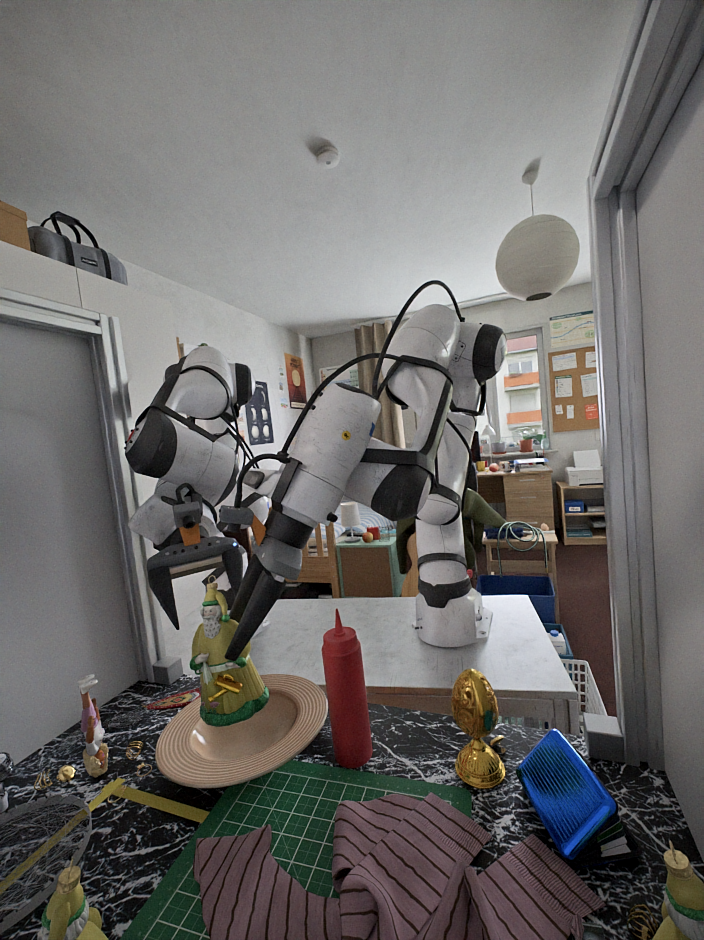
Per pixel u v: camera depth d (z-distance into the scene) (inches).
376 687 31.65
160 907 15.48
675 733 17.27
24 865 17.80
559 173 83.30
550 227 76.48
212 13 46.07
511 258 80.06
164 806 20.07
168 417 27.02
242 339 144.25
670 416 15.20
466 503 97.59
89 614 28.60
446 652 35.34
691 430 13.44
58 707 26.35
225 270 112.09
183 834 18.49
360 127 65.34
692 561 14.15
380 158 73.17
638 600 19.08
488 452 176.10
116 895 16.19
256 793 20.14
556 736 18.72
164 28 47.14
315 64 53.61
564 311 158.65
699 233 11.89
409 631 39.73
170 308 82.43
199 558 24.12
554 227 76.43
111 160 66.89
